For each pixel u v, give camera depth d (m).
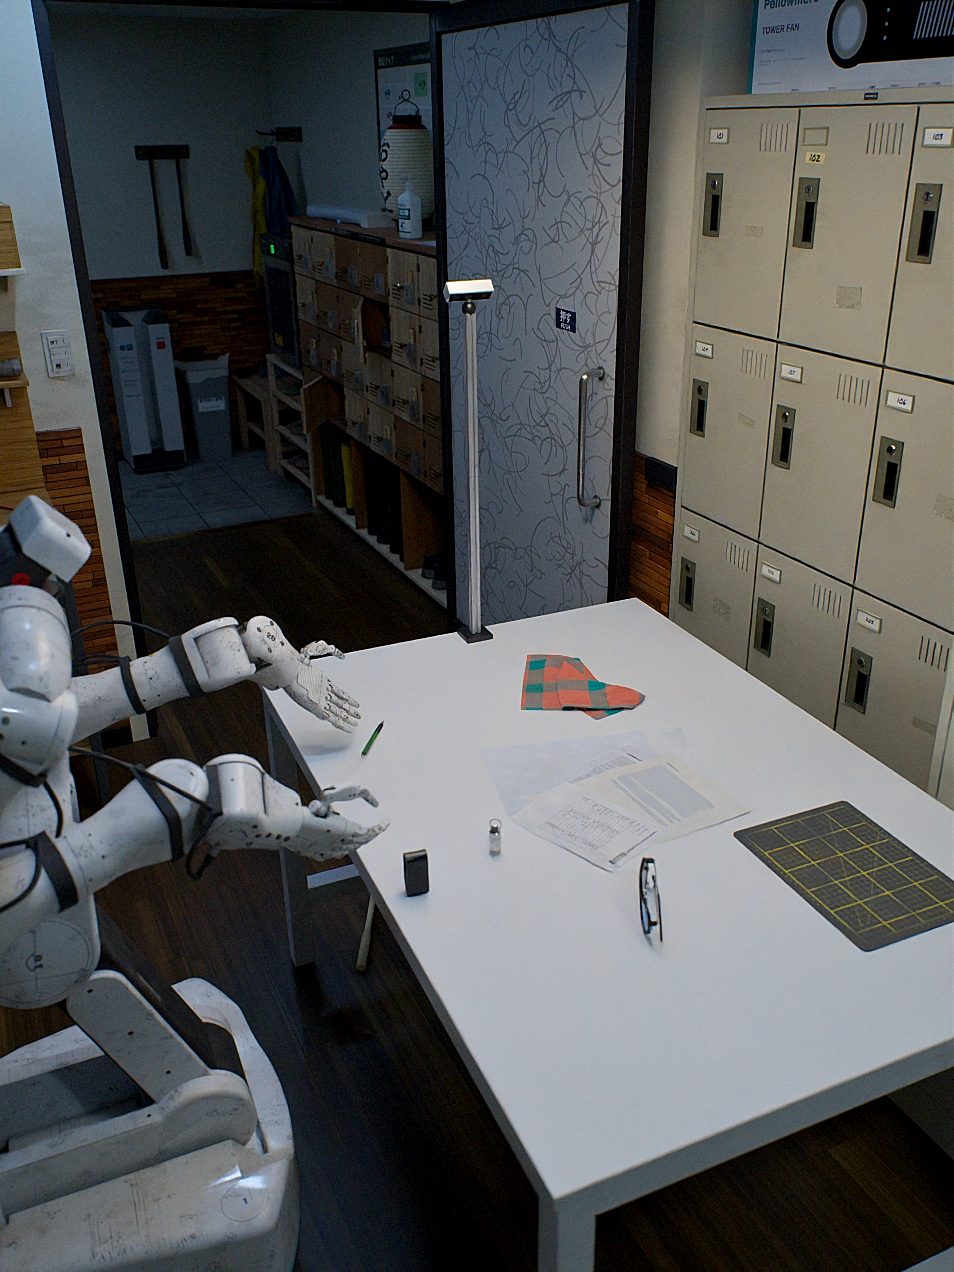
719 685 2.181
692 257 2.405
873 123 1.898
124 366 5.941
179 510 5.588
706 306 2.395
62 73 5.625
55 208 2.862
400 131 4.068
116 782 3.283
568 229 2.685
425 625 4.282
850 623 2.185
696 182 2.345
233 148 6.102
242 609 4.445
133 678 1.693
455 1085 2.235
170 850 1.335
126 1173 1.627
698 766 1.909
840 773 1.883
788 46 2.156
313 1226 1.955
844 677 2.231
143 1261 1.507
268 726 2.282
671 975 1.444
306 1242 1.928
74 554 1.303
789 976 1.440
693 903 1.576
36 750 1.143
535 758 1.937
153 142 5.919
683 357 2.543
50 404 3.028
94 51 5.651
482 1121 2.154
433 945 1.502
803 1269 1.873
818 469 2.181
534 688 2.175
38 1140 1.716
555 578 3.098
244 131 6.095
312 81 5.471
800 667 2.348
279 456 6.060
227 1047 1.747
